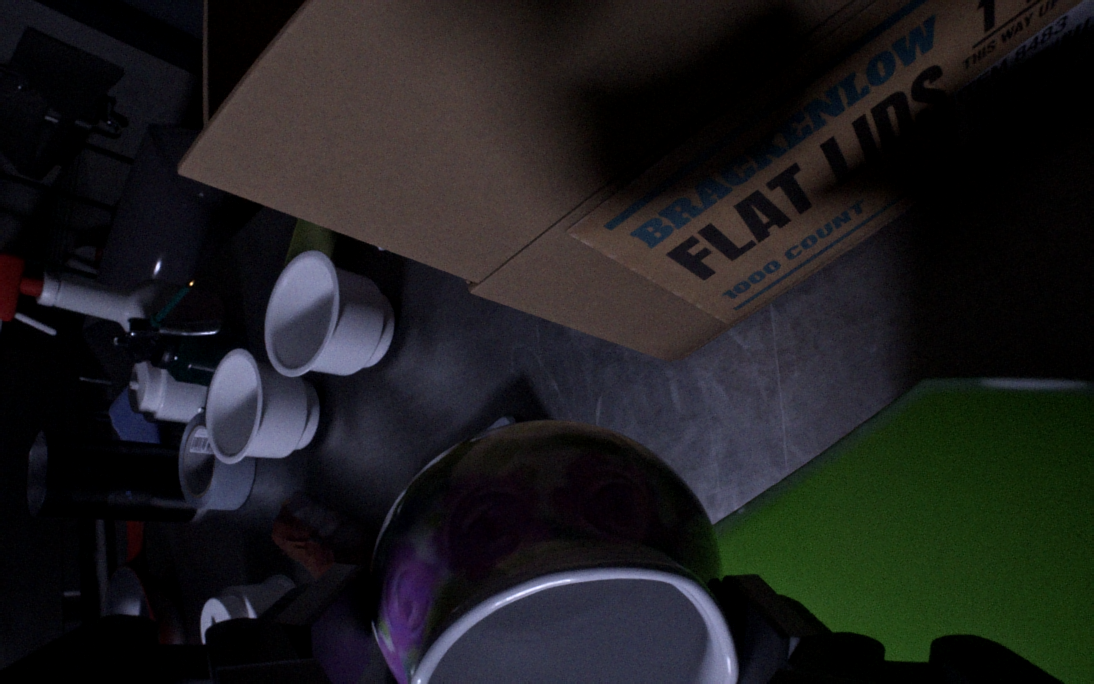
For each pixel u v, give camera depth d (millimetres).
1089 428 138
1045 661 133
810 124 240
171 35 2356
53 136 2093
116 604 773
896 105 248
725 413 393
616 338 347
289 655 78
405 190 195
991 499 149
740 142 235
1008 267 311
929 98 252
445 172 195
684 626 150
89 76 2184
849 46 206
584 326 320
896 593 158
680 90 200
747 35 188
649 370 429
